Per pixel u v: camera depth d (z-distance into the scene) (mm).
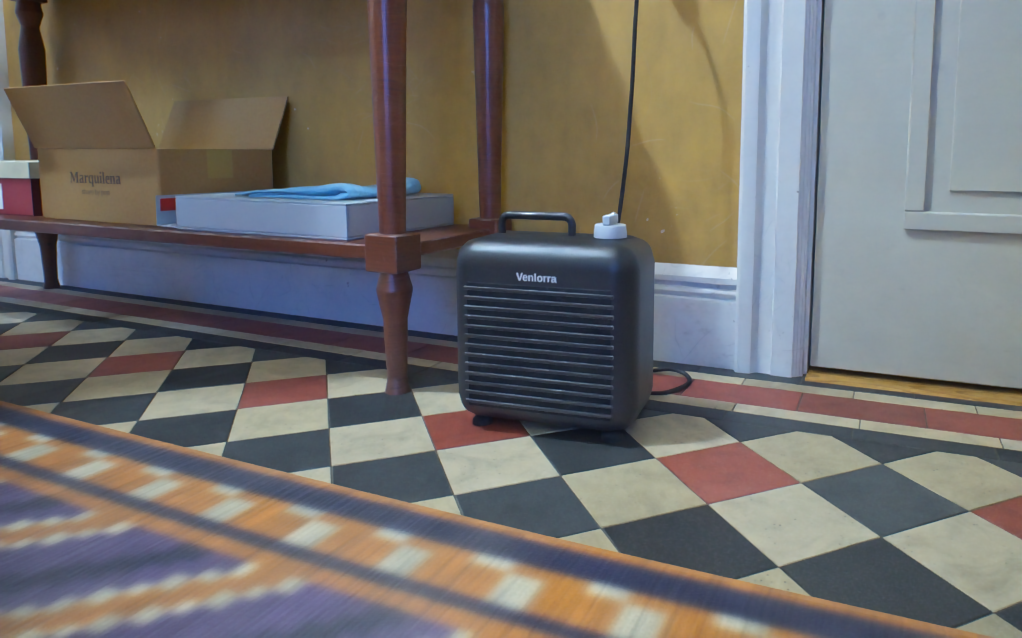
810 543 560
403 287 884
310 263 1317
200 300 1435
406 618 455
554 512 606
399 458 710
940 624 461
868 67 931
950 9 887
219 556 522
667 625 452
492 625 450
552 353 747
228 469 667
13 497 603
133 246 1503
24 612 451
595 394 739
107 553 522
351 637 436
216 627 442
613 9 1052
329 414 829
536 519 594
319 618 453
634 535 570
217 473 659
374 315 1264
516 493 640
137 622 445
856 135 946
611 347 728
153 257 1477
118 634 433
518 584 494
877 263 954
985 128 884
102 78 1506
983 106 882
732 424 812
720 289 1023
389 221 872
